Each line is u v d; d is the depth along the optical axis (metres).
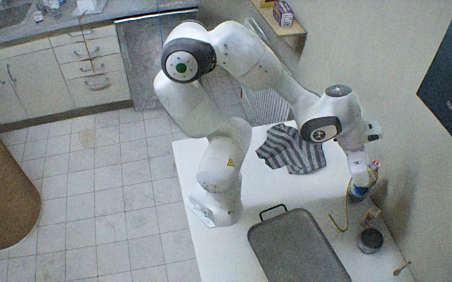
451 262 0.815
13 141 2.388
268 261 1.049
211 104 0.823
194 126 0.811
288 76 0.851
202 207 1.137
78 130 2.462
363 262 1.035
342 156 1.347
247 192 1.234
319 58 1.438
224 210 1.075
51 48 1.971
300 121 0.839
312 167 1.292
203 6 2.616
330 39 1.307
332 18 1.251
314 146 1.374
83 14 1.845
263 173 1.292
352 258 1.047
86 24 1.921
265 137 1.418
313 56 1.490
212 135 0.908
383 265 1.023
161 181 2.152
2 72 1.983
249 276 1.018
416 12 0.802
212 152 0.868
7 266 1.714
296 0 1.523
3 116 2.255
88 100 2.379
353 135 0.824
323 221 1.147
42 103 2.277
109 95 2.397
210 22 2.750
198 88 0.792
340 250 1.069
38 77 2.104
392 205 1.091
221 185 0.840
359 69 1.152
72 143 2.372
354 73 1.191
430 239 0.904
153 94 2.451
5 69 1.974
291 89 0.875
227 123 0.864
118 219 1.960
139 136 2.417
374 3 0.973
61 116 2.499
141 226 1.932
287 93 0.883
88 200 2.046
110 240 1.865
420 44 0.820
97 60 2.143
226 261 1.054
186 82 0.691
